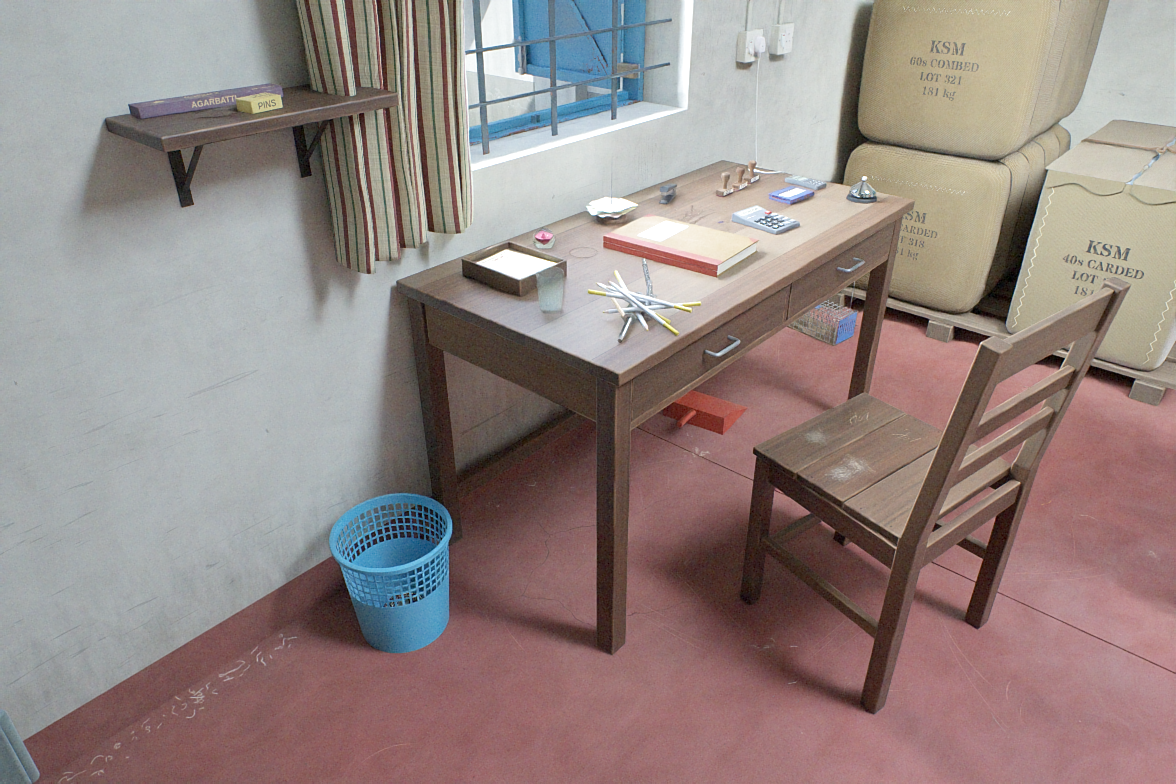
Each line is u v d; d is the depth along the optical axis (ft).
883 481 5.694
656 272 6.265
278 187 5.256
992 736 5.655
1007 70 9.189
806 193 7.781
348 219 5.296
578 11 8.555
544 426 7.973
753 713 5.818
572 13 8.640
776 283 6.127
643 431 8.905
